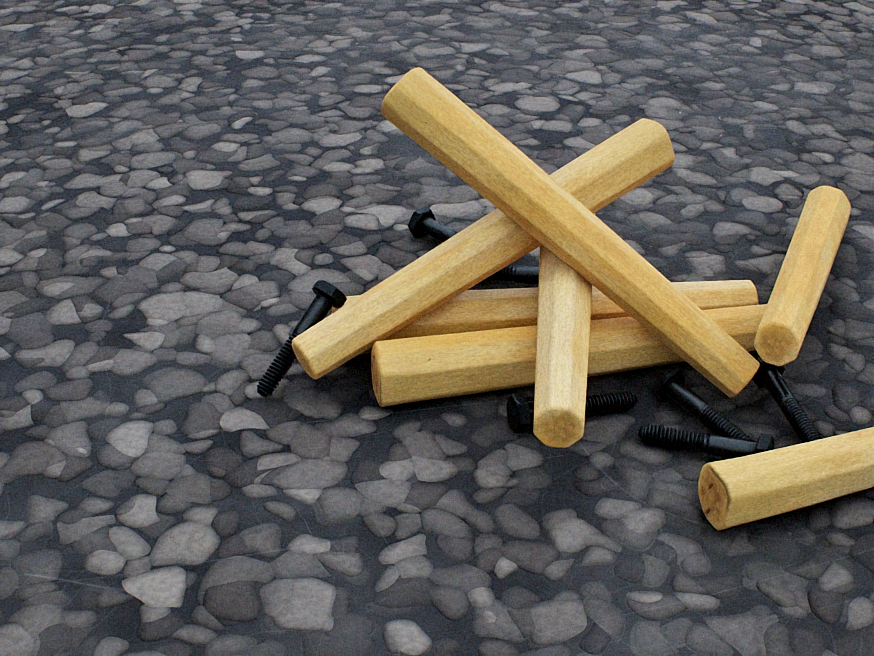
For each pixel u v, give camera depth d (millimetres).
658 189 566
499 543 369
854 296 487
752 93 666
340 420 421
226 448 408
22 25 779
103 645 333
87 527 374
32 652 330
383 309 424
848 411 422
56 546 367
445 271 430
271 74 689
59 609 344
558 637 337
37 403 428
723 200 557
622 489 389
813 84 680
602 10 783
